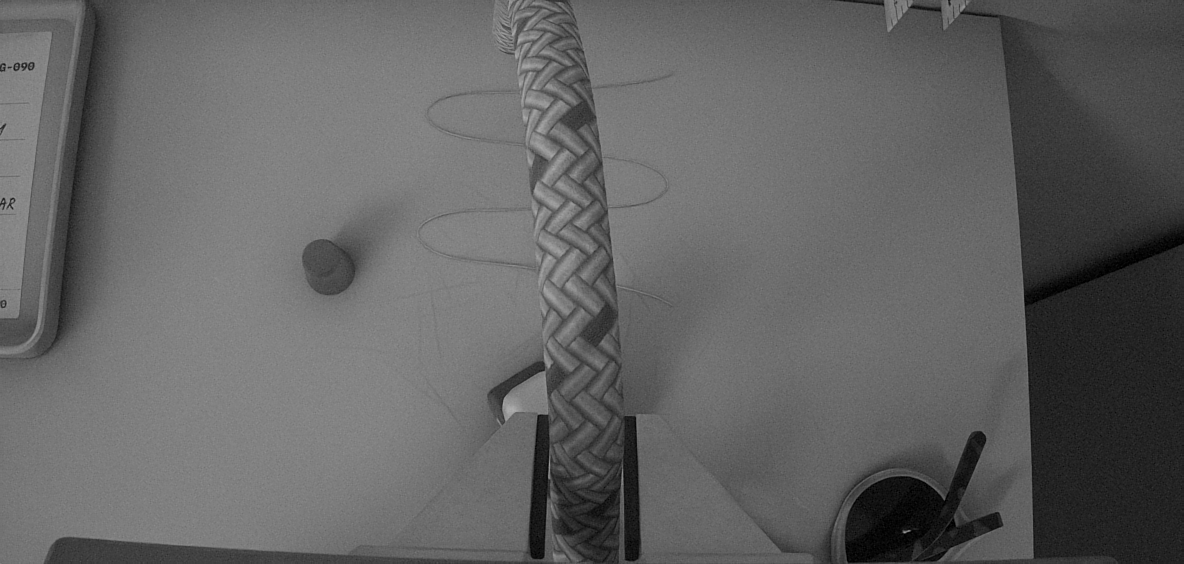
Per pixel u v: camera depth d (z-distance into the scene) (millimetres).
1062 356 908
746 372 386
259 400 367
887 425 386
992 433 389
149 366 366
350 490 364
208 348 370
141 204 379
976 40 427
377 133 394
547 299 148
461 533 142
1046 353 938
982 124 418
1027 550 380
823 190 405
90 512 353
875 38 422
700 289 391
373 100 396
